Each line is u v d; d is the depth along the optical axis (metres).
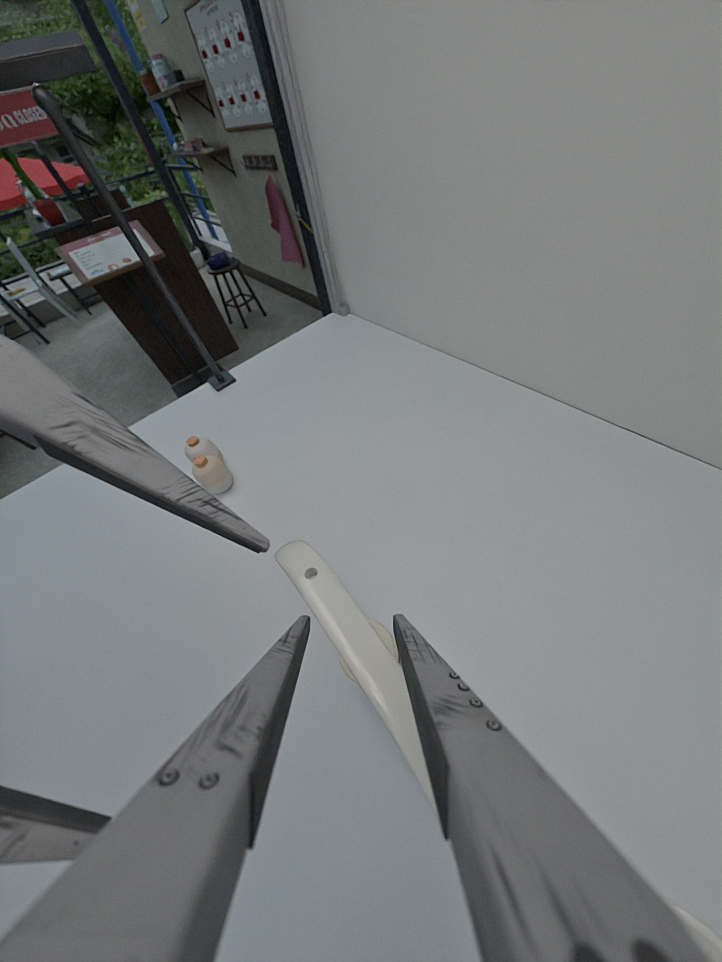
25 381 0.111
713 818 0.277
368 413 0.667
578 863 0.050
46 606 0.502
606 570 0.413
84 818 0.081
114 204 0.524
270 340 2.698
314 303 2.894
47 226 1.701
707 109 0.300
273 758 0.084
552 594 0.405
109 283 1.937
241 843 0.063
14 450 2.271
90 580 0.519
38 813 0.076
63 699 0.415
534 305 0.534
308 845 0.303
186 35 2.054
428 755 0.084
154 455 0.122
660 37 0.295
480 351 0.678
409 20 0.426
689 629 0.362
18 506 0.653
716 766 0.295
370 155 0.590
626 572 0.408
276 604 0.450
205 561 0.509
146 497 0.121
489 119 0.427
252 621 0.440
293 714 0.368
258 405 0.741
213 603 0.464
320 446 0.629
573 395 0.580
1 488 2.034
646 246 0.389
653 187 0.355
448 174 0.509
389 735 0.344
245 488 0.591
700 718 0.316
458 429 0.602
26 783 0.365
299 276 2.809
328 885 0.286
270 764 0.081
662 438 0.510
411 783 0.319
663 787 0.292
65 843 0.076
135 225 1.731
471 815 0.059
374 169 0.602
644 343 0.451
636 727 0.319
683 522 0.435
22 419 0.106
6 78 0.404
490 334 0.633
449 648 0.386
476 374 0.693
